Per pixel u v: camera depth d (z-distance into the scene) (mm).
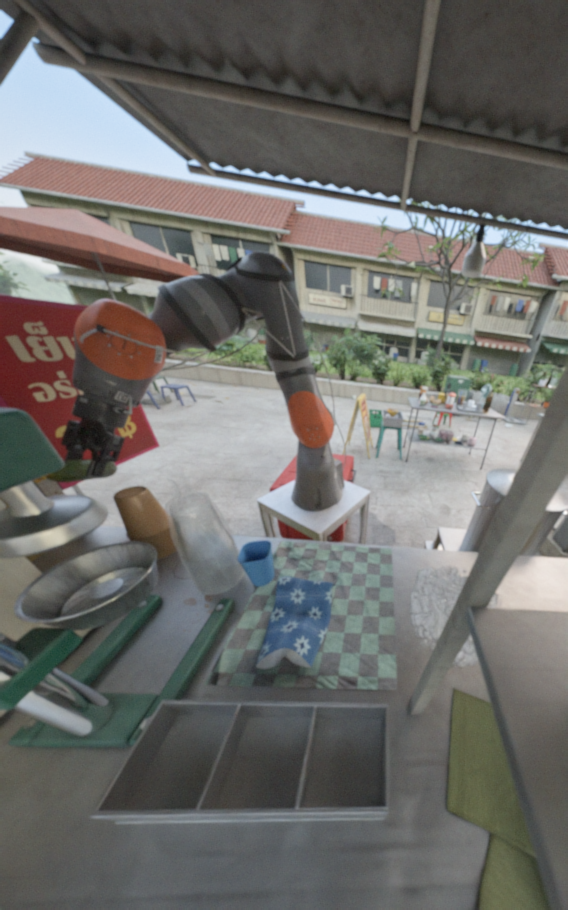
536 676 169
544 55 447
